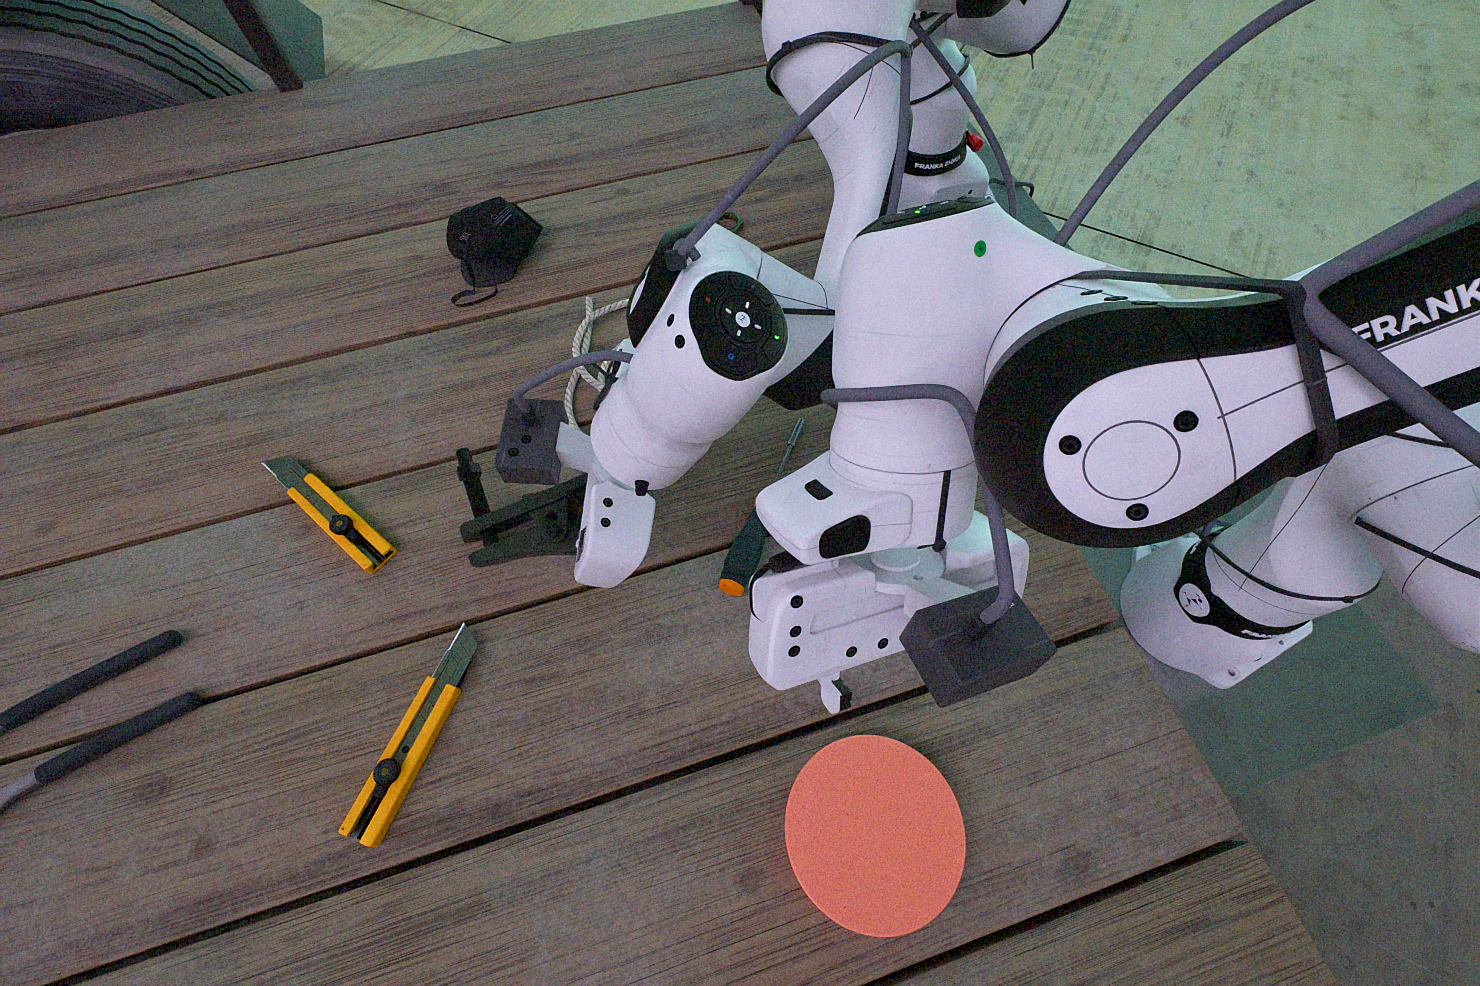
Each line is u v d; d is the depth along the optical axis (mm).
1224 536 670
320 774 585
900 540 366
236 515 711
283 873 551
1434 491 469
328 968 522
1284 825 1055
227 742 598
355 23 2109
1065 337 239
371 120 1005
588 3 2149
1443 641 1185
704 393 407
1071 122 1853
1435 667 1164
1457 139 1805
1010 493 268
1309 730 742
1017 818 566
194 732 602
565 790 577
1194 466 228
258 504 710
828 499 368
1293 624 647
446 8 2144
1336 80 1928
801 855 533
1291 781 1083
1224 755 731
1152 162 1774
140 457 738
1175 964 518
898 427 345
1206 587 677
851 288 333
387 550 667
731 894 543
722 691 614
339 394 774
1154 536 251
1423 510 473
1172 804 570
